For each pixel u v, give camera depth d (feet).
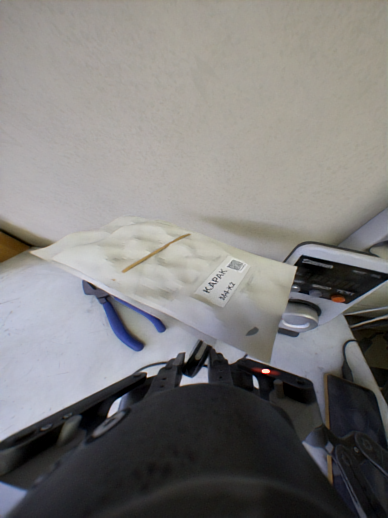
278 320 0.278
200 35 0.292
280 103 0.364
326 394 0.642
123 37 0.301
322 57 0.303
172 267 0.325
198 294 0.287
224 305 0.276
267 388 0.277
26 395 0.548
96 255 0.329
